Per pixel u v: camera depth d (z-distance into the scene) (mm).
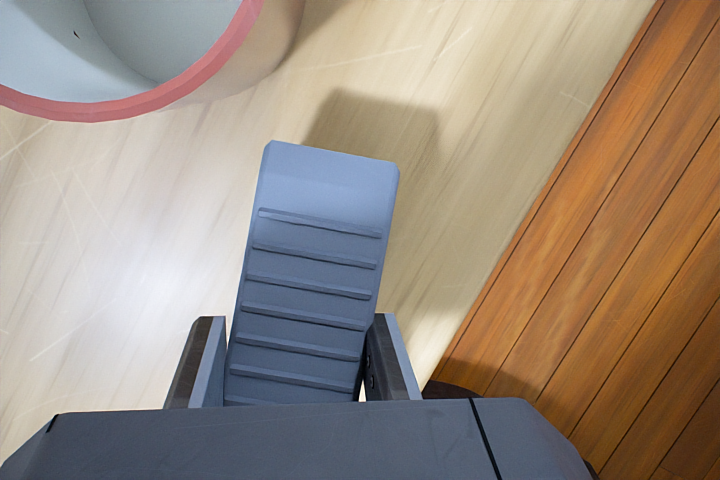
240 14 125
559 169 973
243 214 227
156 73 210
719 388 1062
